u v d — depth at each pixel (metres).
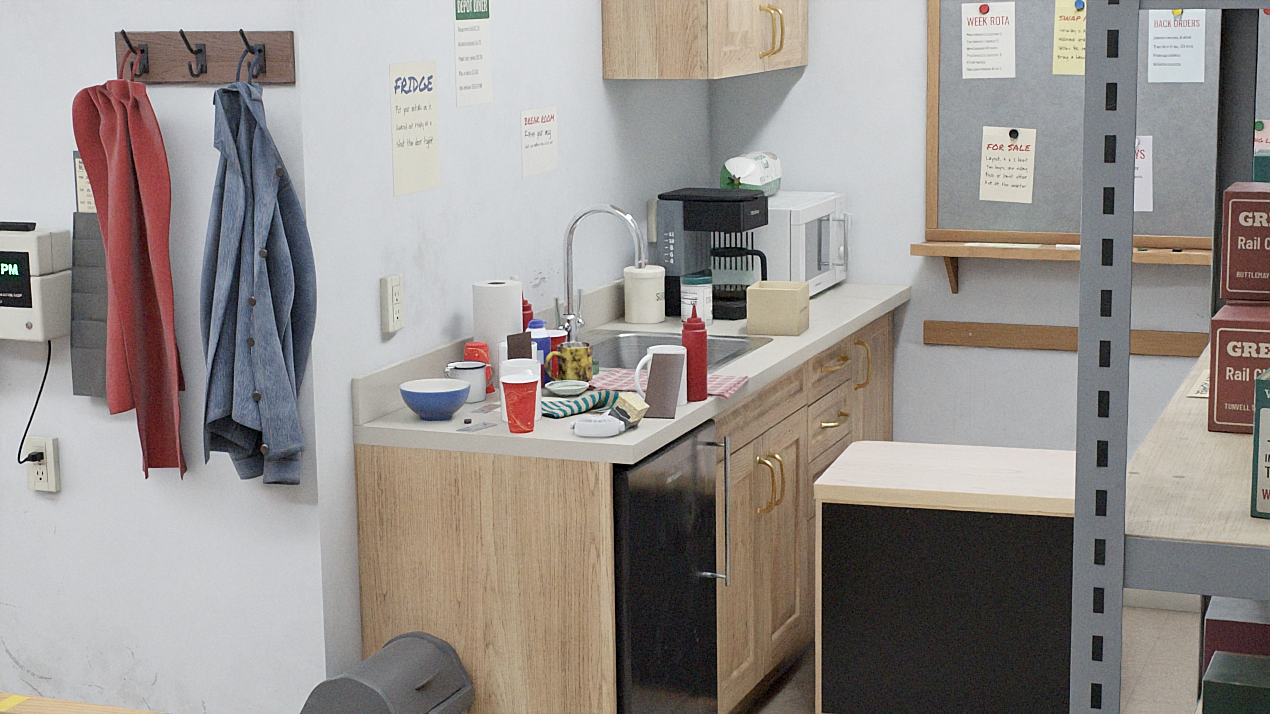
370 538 4.393
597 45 5.486
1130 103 1.533
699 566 4.636
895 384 6.269
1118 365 1.569
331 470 4.288
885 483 5.097
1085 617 1.611
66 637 4.533
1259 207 2.004
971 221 6.088
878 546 5.087
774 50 5.876
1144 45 5.829
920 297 6.196
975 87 6.018
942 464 5.284
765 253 5.845
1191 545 1.575
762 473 5.108
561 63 5.274
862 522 5.088
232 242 4.039
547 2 5.174
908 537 5.061
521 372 4.338
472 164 4.828
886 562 5.088
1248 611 2.102
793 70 6.218
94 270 4.315
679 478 4.486
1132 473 1.783
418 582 4.369
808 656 5.708
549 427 4.314
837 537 5.114
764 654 5.195
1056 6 5.896
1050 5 5.903
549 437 4.220
